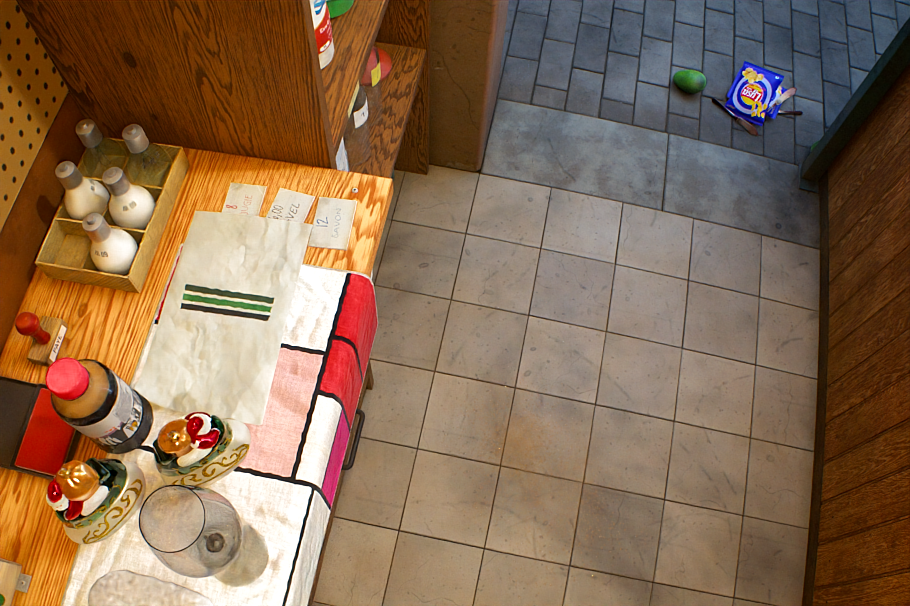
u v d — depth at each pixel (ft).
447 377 5.837
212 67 2.595
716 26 6.956
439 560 5.438
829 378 5.631
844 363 5.410
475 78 5.268
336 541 5.473
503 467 5.637
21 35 2.435
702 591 5.386
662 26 6.935
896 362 4.635
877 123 5.353
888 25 7.053
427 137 5.865
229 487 2.695
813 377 5.862
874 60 6.892
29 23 2.459
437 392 5.802
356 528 5.501
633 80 6.715
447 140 6.039
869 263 5.233
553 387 5.818
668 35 6.899
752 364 5.907
